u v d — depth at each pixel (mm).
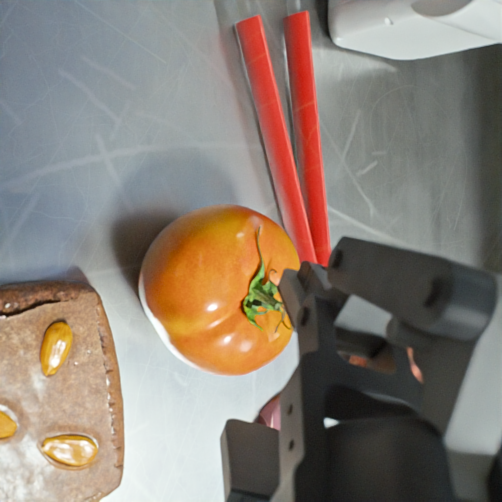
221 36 304
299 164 336
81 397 257
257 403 339
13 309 239
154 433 299
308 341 143
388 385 133
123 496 291
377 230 390
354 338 147
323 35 347
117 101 272
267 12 320
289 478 107
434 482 86
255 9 315
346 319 143
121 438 273
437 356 100
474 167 452
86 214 268
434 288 91
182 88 293
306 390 123
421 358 105
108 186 273
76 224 265
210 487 324
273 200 334
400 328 101
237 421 207
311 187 332
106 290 277
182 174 297
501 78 465
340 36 330
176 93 291
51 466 251
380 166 387
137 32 276
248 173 322
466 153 444
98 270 274
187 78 294
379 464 95
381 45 345
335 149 360
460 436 92
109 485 271
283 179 319
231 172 315
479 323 89
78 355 255
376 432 101
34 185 253
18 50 244
